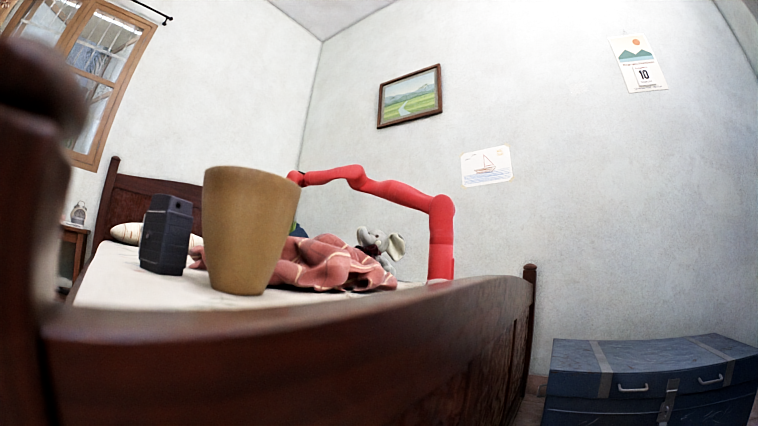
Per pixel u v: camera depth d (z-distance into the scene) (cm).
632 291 85.6
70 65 5.6
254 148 219.6
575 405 50.9
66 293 88.0
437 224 98.6
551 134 123.6
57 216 6.5
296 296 41.1
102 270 28.8
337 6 237.3
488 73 153.3
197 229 173.4
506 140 139.1
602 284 95.3
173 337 7.9
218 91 193.1
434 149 167.3
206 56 183.1
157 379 7.1
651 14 86.2
